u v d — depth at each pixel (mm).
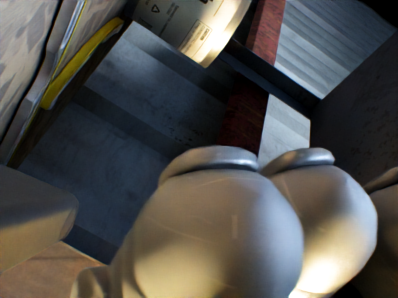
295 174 57
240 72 816
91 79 919
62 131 802
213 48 518
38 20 216
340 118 735
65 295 176
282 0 1215
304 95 855
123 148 852
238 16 505
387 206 65
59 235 124
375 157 583
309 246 52
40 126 428
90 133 830
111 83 945
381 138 595
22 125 285
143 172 843
